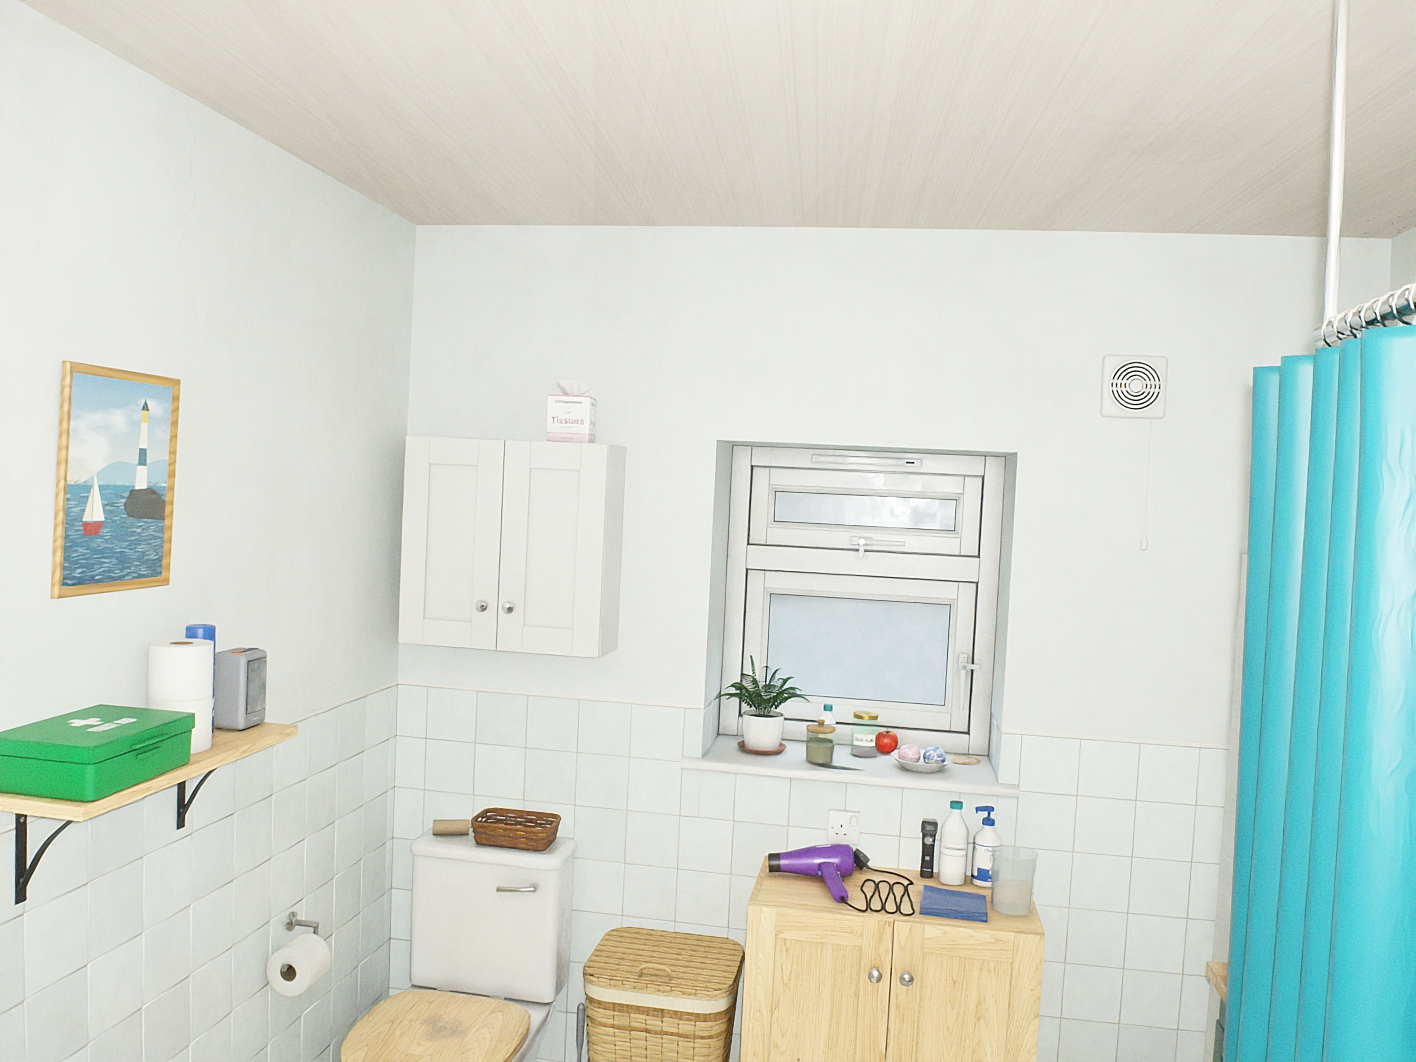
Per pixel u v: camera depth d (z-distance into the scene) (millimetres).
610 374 3006
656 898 3018
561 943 2932
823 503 3255
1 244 1643
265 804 2469
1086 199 2497
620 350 3000
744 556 3259
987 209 2633
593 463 2811
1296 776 996
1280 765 1058
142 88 1933
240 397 2296
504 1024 2670
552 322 3030
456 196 2750
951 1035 2534
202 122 2111
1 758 1641
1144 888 2804
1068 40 1638
